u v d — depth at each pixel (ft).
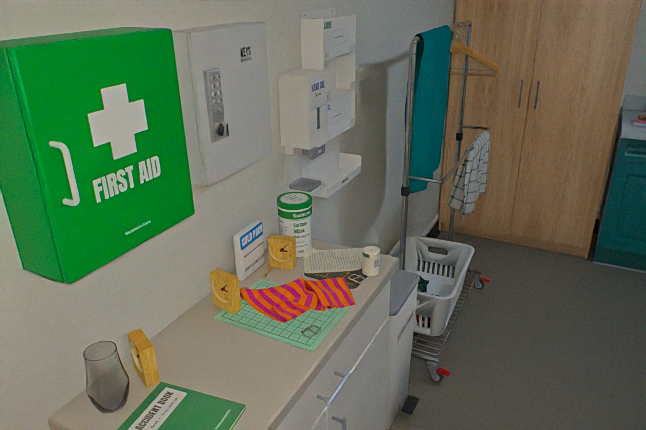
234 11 4.587
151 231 3.562
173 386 3.779
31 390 3.431
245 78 4.481
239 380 3.871
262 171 5.434
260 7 4.912
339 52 5.965
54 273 3.079
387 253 9.671
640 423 7.271
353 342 4.899
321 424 4.534
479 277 10.397
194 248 4.668
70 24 3.223
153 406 3.605
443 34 7.143
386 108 8.316
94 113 2.991
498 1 10.322
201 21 4.242
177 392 3.723
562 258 11.500
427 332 8.375
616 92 9.975
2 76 2.623
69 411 3.620
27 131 2.698
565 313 9.644
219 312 4.664
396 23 8.059
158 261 4.285
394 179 9.284
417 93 6.737
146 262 4.165
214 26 4.276
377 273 5.180
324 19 5.552
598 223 12.575
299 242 5.481
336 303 4.716
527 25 10.245
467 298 10.144
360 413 5.480
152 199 3.518
